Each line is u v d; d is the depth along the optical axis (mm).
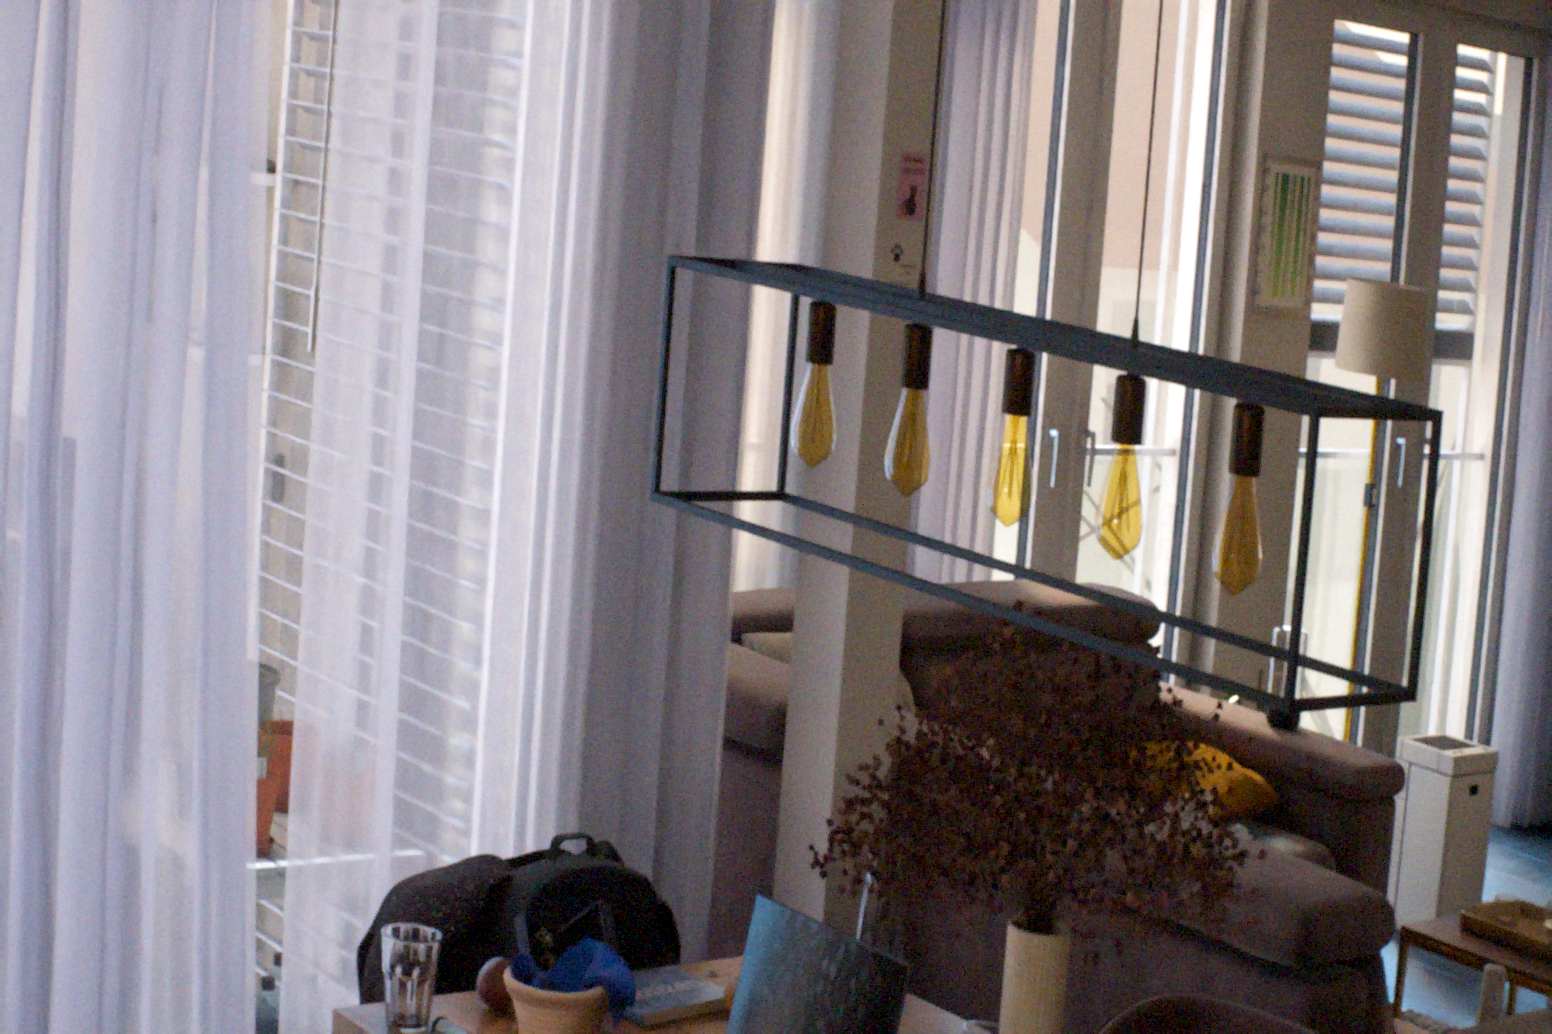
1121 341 3836
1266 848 5610
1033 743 3738
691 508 4138
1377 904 5397
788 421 4355
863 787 3865
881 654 5946
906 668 7619
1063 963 3836
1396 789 7874
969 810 3583
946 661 7692
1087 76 8985
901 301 3972
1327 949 5281
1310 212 9602
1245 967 5388
